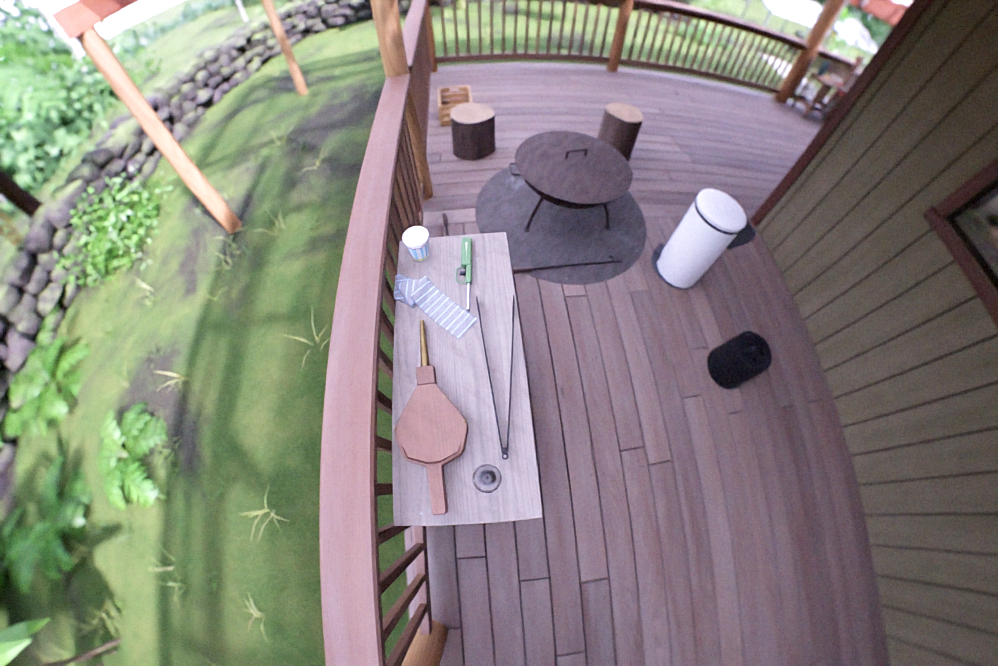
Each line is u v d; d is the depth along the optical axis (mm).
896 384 1107
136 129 2691
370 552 583
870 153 1114
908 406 1027
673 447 1518
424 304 968
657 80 3327
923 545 809
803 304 1804
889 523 1025
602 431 1580
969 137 609
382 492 837
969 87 549
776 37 2627
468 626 1185
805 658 904
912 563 838
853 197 1292
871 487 1188
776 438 1482
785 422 1516
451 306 964
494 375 873
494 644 1143
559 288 1957
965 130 616
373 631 507
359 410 721
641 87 3198
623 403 1638
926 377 936
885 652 796
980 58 473
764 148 2740
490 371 878
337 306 844
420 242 1047
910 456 981
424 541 1248
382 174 1077
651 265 2022
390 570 813
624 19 2770
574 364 1745
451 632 1172
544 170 1784
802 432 1479
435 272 1023
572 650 1110
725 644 1028
